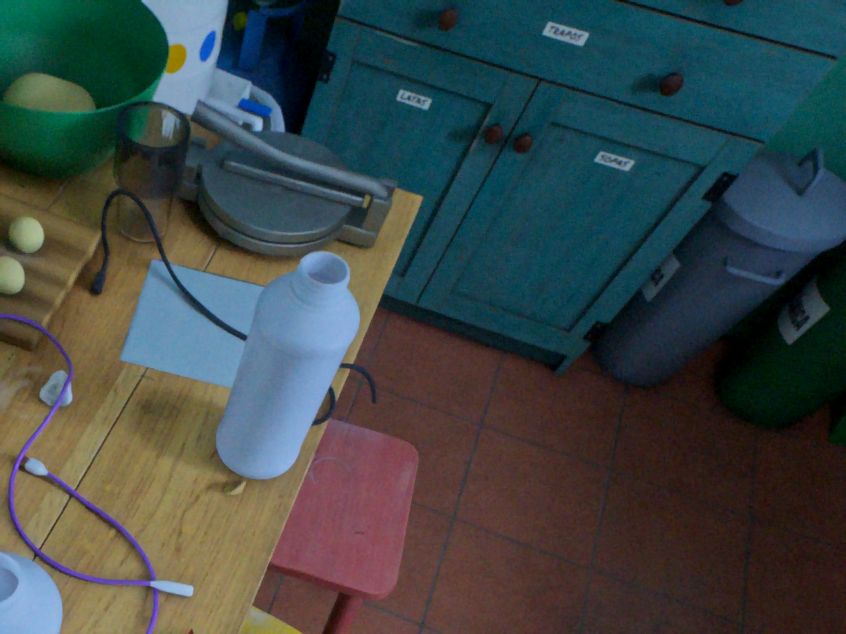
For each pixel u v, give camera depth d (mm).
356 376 1884
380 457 1184
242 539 741
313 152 967
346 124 1661
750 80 1369
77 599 694
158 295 888
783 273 1610
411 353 1936
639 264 1653
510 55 1460
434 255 1797
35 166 931
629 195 1569
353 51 1549
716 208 1611
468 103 1549
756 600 1672
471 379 1911
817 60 1321
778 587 1693
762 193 1575
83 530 729
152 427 797
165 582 693
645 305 1810
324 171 906
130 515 742
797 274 1890
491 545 1681
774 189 1573
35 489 746
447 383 1898
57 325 851
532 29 1421
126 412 803
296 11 1654
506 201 1659
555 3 1383
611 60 1413
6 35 996
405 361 1922
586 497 1766
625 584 1663
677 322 1776
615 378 1949
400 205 1001
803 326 1734
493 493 1749
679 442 1867
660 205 1564
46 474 746
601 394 1921
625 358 1900
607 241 1648
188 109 1180
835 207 1566
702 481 1816
